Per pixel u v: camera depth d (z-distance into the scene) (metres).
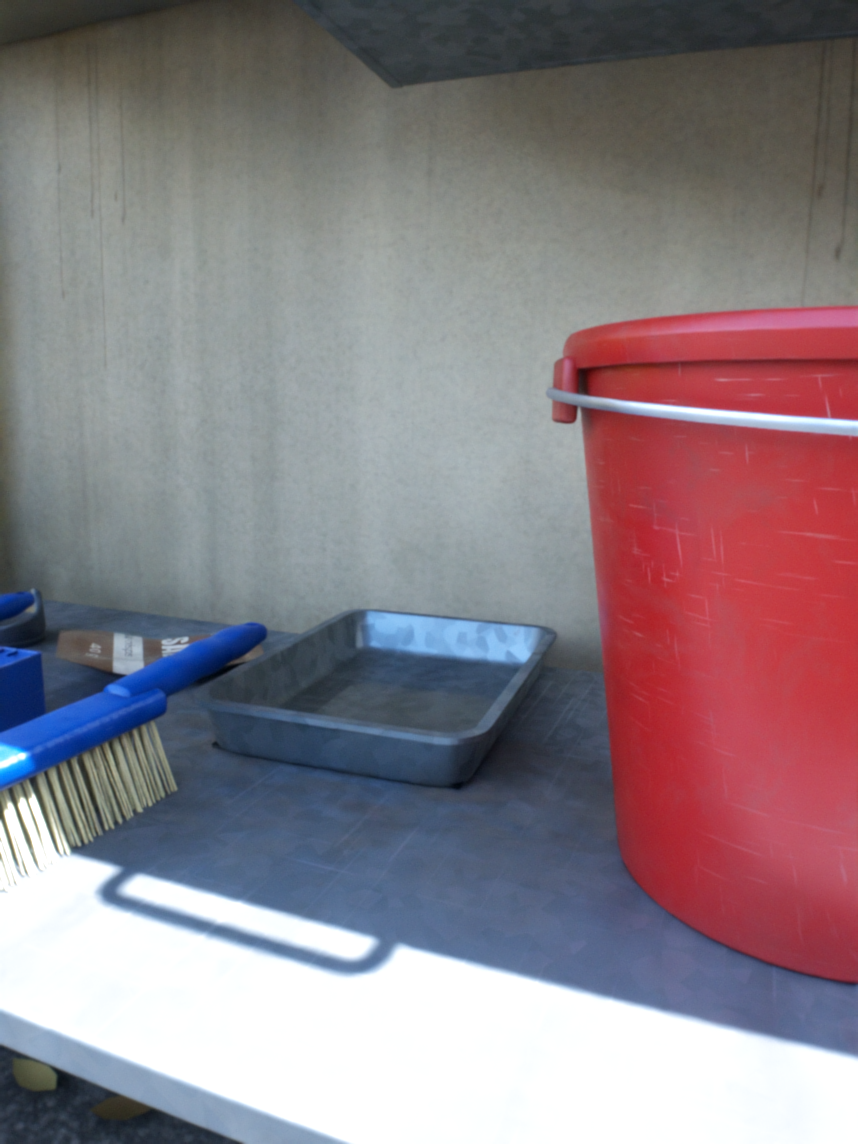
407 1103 0.271
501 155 0.740
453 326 0.784
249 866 0.414
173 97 0.849
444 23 0.564
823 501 0.280
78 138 0.900
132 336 0.917
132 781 0.495
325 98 0.790
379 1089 0.277
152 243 0.888
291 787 0.504
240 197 0.841
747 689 0.316
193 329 0.887
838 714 0.299
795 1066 0.288
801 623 0.296
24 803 0.404
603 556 0.383
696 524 0.315
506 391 0.776
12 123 0.930
